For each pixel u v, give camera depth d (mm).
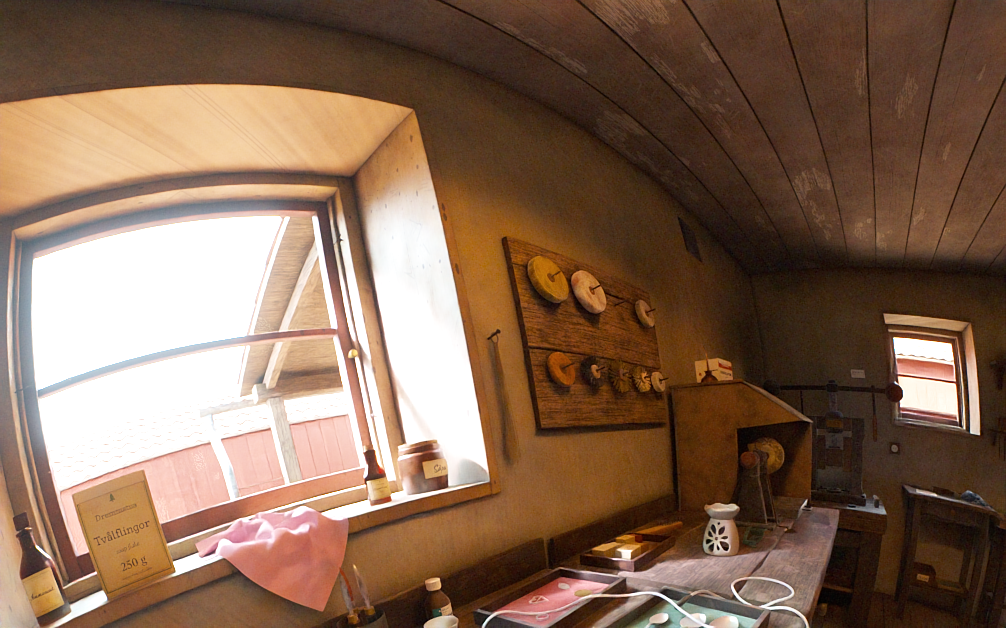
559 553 995
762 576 712
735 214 1124
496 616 687
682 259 1207
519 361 812
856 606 1747
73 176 227
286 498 930
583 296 810
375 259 774
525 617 708
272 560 583
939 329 1019
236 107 279
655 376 1100
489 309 727
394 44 294
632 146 772
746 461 945
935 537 1591
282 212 671
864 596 1688
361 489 978
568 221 788
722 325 1555
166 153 323
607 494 1127
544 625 665
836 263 1259
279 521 670
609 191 853
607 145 790
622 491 1176
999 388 738
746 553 851
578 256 842
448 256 622
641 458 1214
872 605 1969
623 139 736
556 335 833
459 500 790
